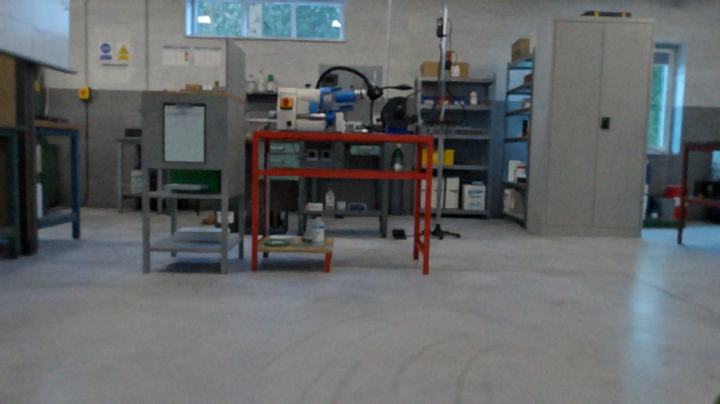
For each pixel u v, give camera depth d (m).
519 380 1.703
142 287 2.739
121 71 6.373
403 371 1.751
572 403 1.550
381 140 3.136
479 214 6.578
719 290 2.997
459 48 6.449
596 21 4.872
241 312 2.353
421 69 6.276
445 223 5.756
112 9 6.318
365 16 6.394
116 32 6.339
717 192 4.502
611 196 4.999
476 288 2.899
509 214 5.970
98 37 6.339
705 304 2.688
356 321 2.267
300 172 3.139
